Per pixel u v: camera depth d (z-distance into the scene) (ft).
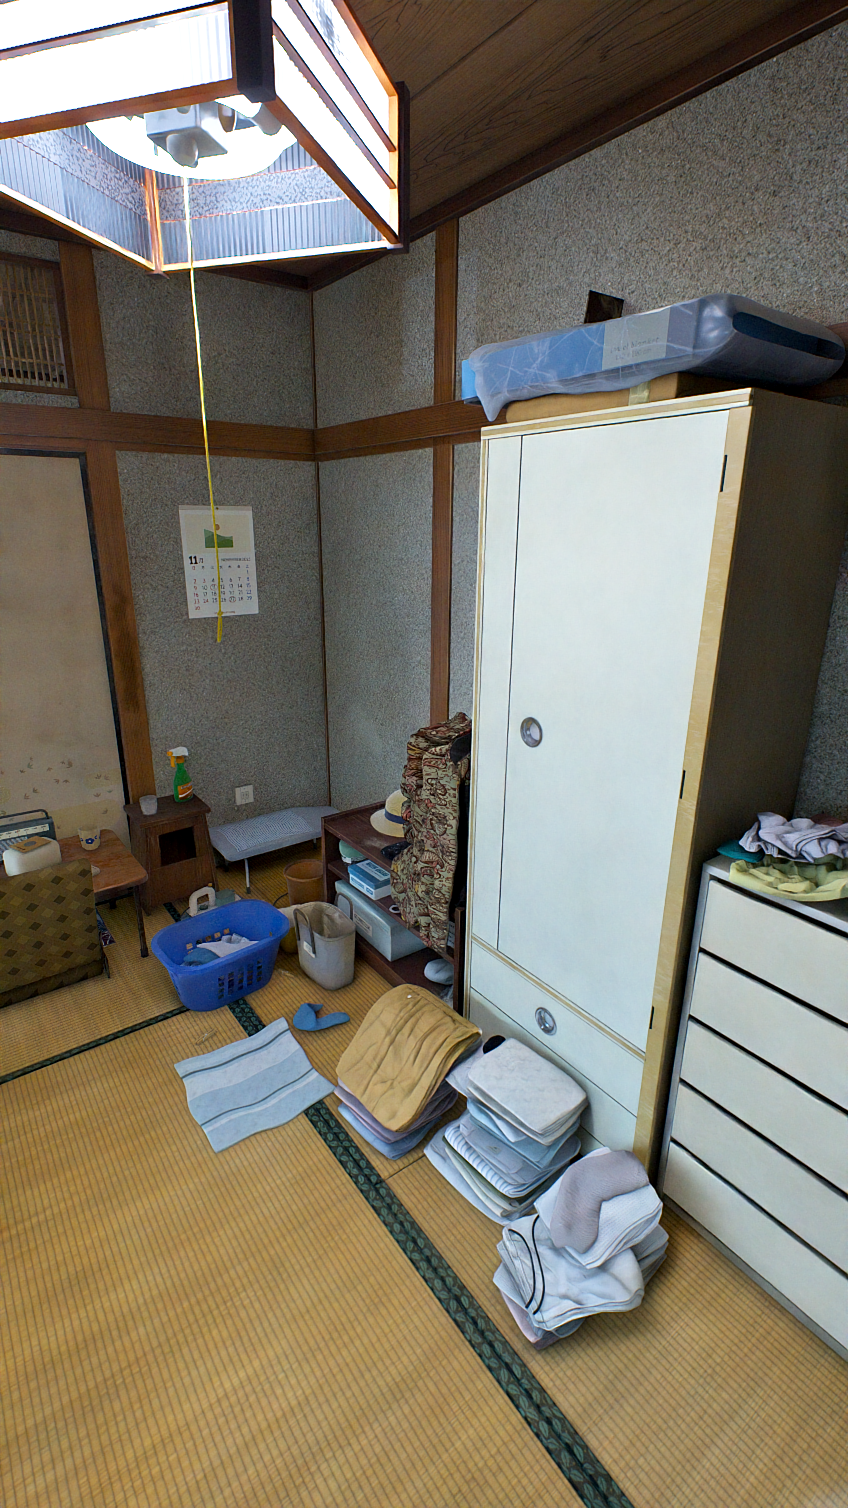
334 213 3.141
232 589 9.512
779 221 4.578
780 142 4.492
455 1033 5.889
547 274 6.116
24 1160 5.656
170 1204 5.300
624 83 4.958
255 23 1.896
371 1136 5.799
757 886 4.106
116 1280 4.769
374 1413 4.067
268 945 7.419
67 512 8.166
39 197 2.766
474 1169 5.371
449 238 6.924
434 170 6.206
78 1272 4.819
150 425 8.339
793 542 4.176
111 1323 4.515
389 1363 4.308
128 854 8.436
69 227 2.934
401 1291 4.711
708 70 4.657
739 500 3.702
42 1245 4.996
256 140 2.785
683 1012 4.794
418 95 5.128
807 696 4.797
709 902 4.472
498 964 6.146
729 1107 4.634
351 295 8.451
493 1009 6.328
